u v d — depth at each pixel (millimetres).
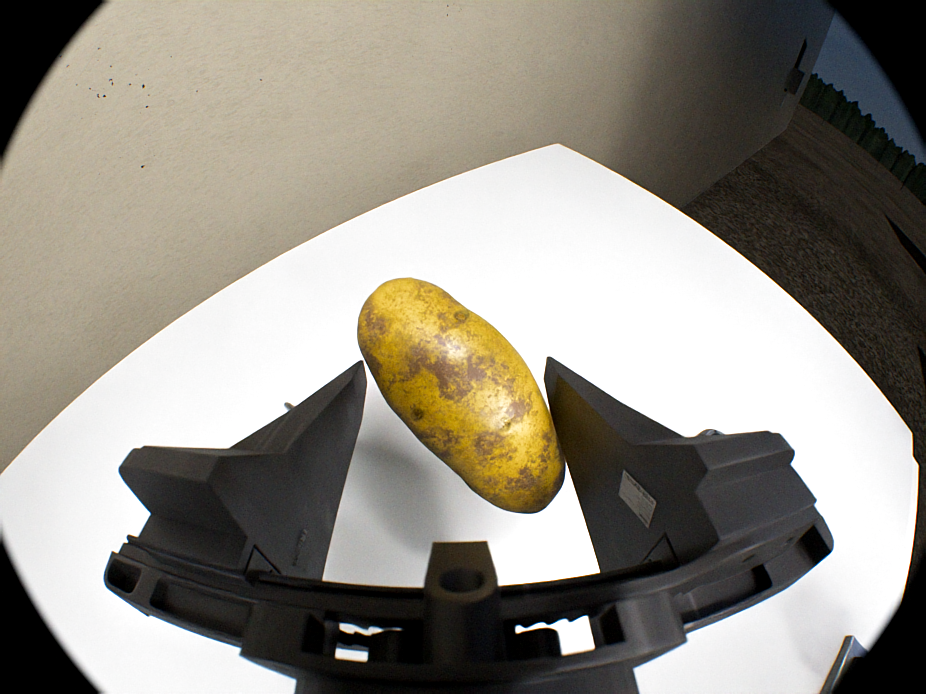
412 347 103
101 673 107
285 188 408
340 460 101
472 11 369
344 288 360
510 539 231
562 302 363
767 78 1678
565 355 324
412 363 103
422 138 501
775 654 154
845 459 257
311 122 366
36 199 162
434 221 432
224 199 354
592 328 345
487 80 488
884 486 229
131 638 140
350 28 300
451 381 103
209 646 158
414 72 403
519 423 106
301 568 73
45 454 208
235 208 373
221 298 347
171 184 289
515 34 441
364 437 270
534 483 111
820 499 234
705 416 291
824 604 169
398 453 264
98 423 244
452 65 429
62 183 180
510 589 56
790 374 325
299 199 435
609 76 661
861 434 274
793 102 4340
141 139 228
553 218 452
